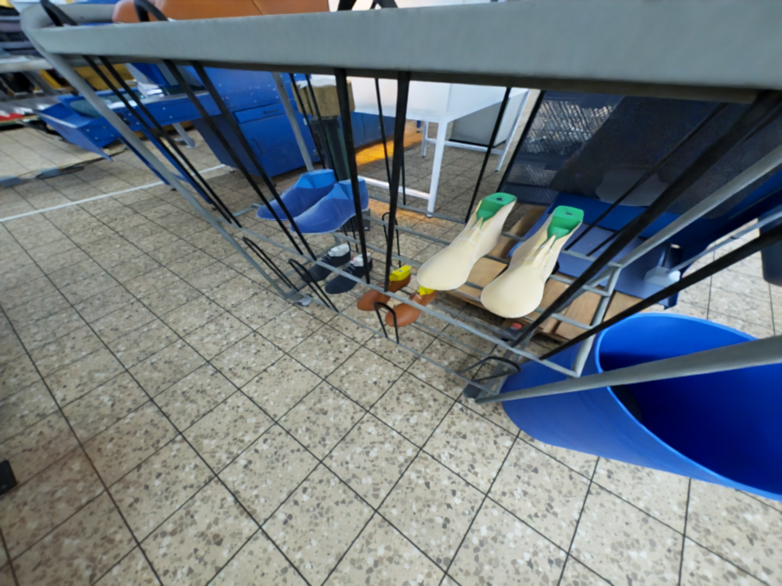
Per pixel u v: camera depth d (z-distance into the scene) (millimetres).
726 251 1507
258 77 1667
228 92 1601
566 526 711
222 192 2201
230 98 1626
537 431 764
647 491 759
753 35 85
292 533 714
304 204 697
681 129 960
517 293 418
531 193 2033
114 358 1109
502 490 768
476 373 1024
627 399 780
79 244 1711
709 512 724
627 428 429
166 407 960
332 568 666
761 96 100
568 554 674
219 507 756
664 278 1071
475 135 2644
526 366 837
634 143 1062
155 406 963
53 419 940
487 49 123
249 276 1453
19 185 2403
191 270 1501
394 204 268
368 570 662
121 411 954
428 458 829
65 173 2554
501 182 525
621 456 512
